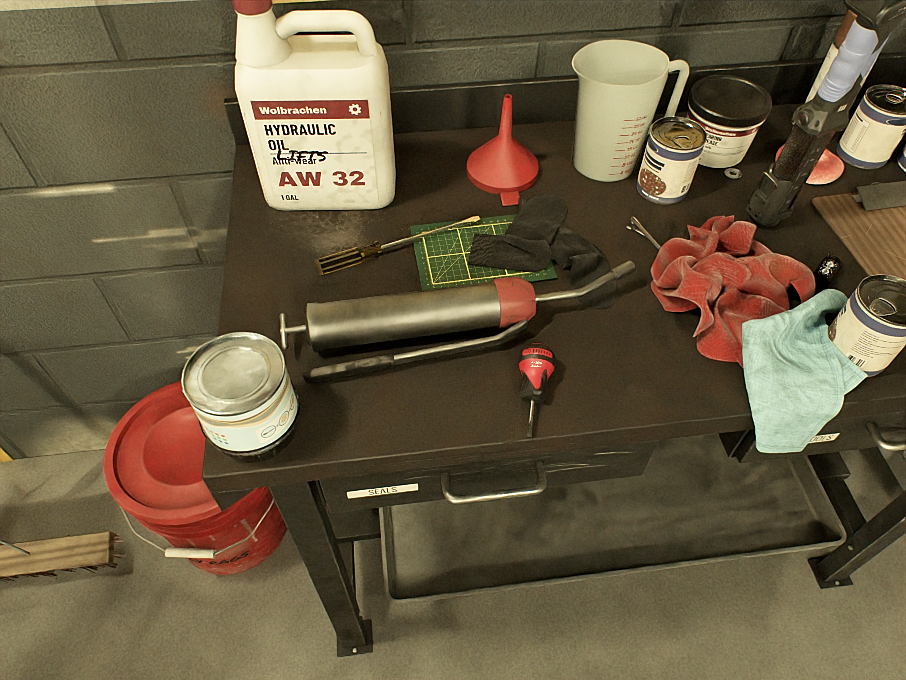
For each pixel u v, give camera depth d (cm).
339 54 84.4
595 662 143.1
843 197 100.8
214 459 73.7
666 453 150.4
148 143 107.5
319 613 148.9
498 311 81.2
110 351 144.7
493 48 102.8
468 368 81.4
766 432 78.0
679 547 137.2
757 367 78.3
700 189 102.2
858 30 73.0
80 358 145.1
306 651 144.1
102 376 150.8
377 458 74.1
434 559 135.3
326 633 146.4
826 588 152.7
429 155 106.9
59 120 102.5
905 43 111.8
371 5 95.4
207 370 68.1
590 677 141.3
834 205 99.6
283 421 70.5
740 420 78.5
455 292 81.2
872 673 142.2
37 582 152.7
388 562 132.3
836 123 82.0
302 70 82.3
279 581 153.2
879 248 94.1
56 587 152.0
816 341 82.8
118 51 95.7
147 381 154.3
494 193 101.3
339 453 74.2
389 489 86.7
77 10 90.8
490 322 82.0
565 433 76.0
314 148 89.7
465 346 80.6
